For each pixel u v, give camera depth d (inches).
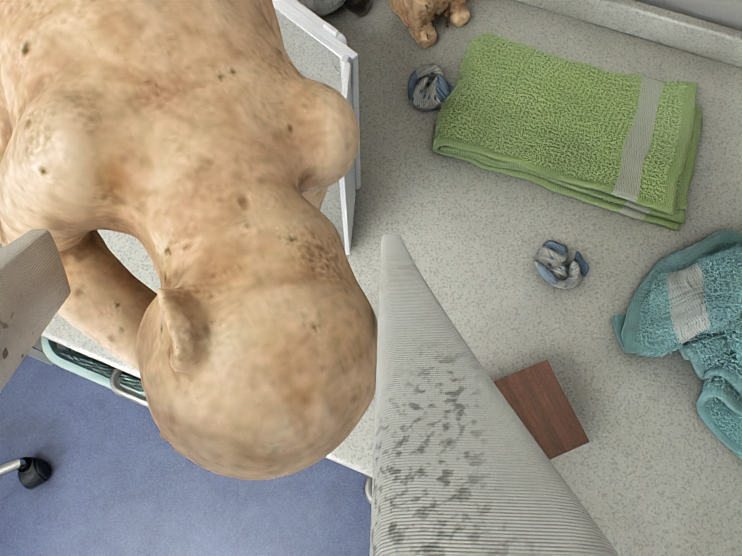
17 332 4.09
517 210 23.22
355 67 17.02
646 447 20.04
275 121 4.72
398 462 2.51
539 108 23.73
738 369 19.56
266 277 3.98
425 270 22.35
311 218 4.42
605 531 19.12
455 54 25.93
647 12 24.97
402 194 23.49
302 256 4.18
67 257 5.27
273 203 4.30
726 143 24.26
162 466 53.77
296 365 3.80
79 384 56.43
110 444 54.47
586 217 23.10
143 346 4.25
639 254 22.54
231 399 3.74
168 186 4.22
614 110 23.83
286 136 4.77
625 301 21.88
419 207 23.29
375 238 22.82
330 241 4.46
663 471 19.77
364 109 24.93
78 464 53.86
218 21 4.65
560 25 26.47
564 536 2.19
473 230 22.93
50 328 21.61
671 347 19.84
